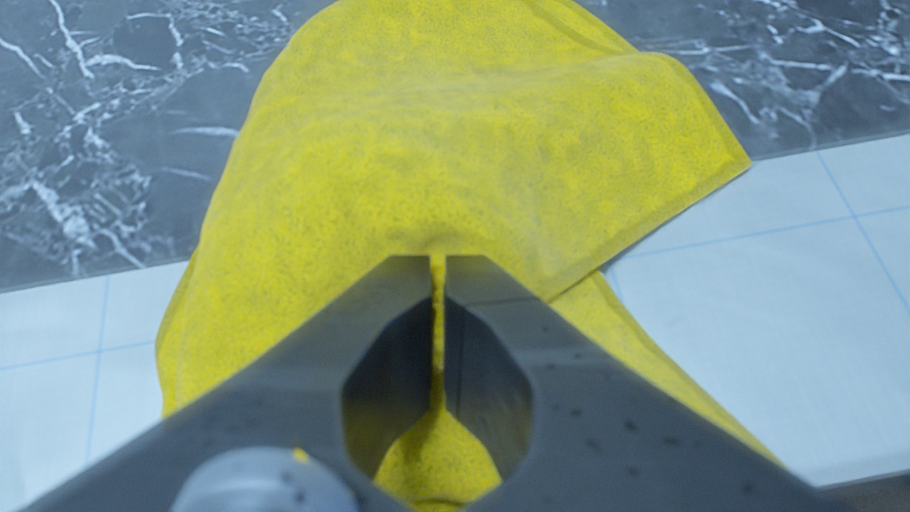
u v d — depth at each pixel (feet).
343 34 0.604
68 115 0.662
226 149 0.626
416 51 0.617
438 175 0.424
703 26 0.668
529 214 0.464
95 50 0.709
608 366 0.288
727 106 0.614
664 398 0.264
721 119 0.580
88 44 0.714
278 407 0.256
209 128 0.641
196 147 0.630
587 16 0.676
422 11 0.645
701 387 0.475
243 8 0.728
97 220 0.594
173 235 0.580
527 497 0.209
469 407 0.366
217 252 0.449
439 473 0.428
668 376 0.469
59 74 0.693
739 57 0.644
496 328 0.323
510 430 0.312
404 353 0.352
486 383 0.343
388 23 0.627
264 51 0.691
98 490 0.210
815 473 0.457
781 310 0.519
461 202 0.417
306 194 0.423
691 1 0.688
